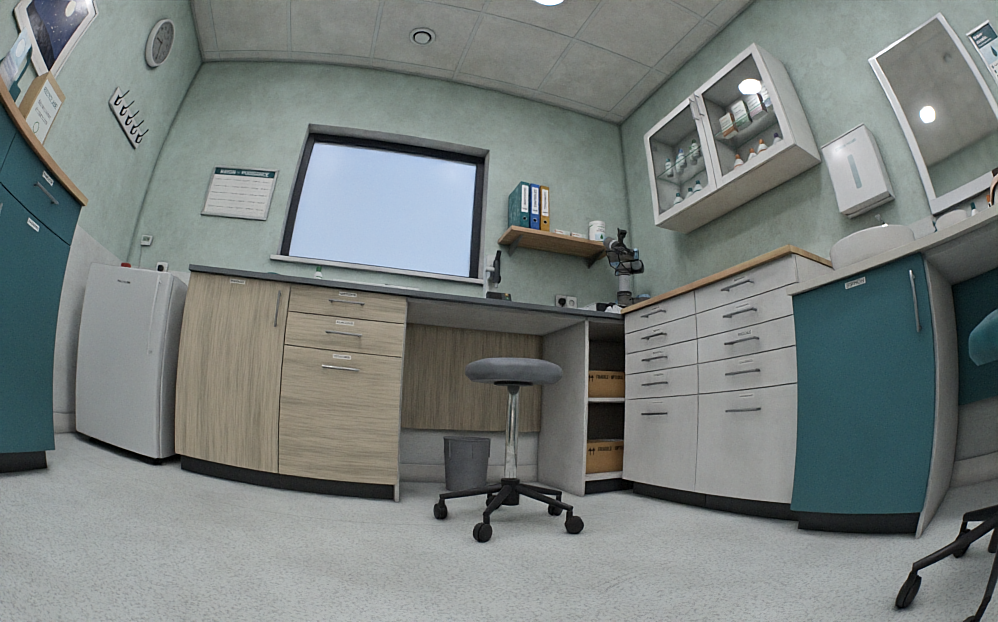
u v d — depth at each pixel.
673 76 2.589
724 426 1.414
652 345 1.913
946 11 0.479
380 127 2.596
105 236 1.547
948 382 0.645
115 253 1.694
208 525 0.874
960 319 0.763
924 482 0.536
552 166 2.947
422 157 2.792
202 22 1.868
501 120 2.901
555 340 2.427
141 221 1.939
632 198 3.045
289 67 2.470
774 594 0.586
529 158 2.900
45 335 0.667
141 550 0.536
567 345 2.284
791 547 0.827
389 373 1.763
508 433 1.512
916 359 0.660
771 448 1.179
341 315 1.748
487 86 2.908
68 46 0.657
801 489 0.947
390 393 1.745
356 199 2.584
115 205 1.606
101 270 1.323
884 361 0.765
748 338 1.330
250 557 0.759
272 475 1.555
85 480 0.728
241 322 1.593
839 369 0.914
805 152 1.451
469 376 1.523
